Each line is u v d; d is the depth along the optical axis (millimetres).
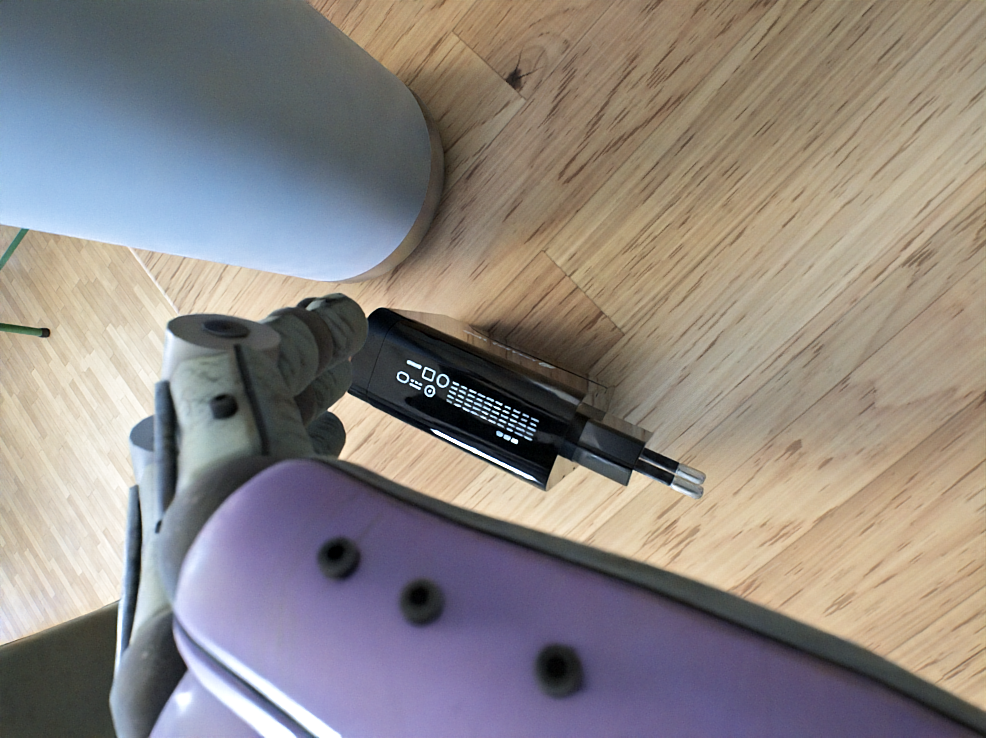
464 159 228
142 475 87
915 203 179
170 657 55
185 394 68
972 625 176
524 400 160
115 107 108
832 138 186
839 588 188
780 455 193
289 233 169
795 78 189
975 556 176
